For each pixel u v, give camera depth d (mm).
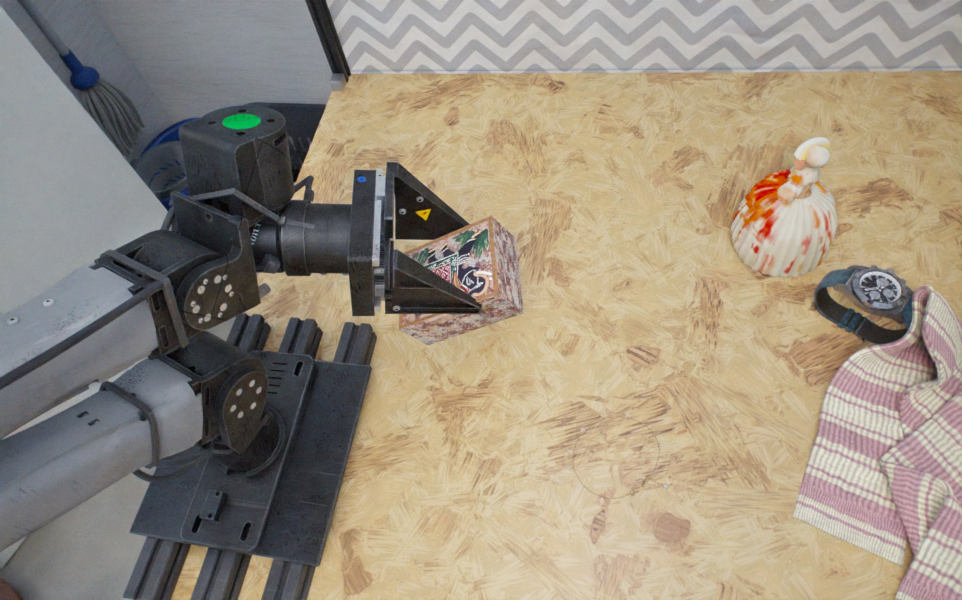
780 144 759
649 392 616
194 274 420
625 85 853
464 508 583
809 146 579
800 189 598
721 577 522
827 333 622
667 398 611
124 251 423
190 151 445
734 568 524
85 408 435
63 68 1634
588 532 556
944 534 493
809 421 579
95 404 440
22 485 377
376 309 509
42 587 1480
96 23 1722
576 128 824
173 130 1936
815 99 790
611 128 814
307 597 559
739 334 635
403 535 578
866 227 680
